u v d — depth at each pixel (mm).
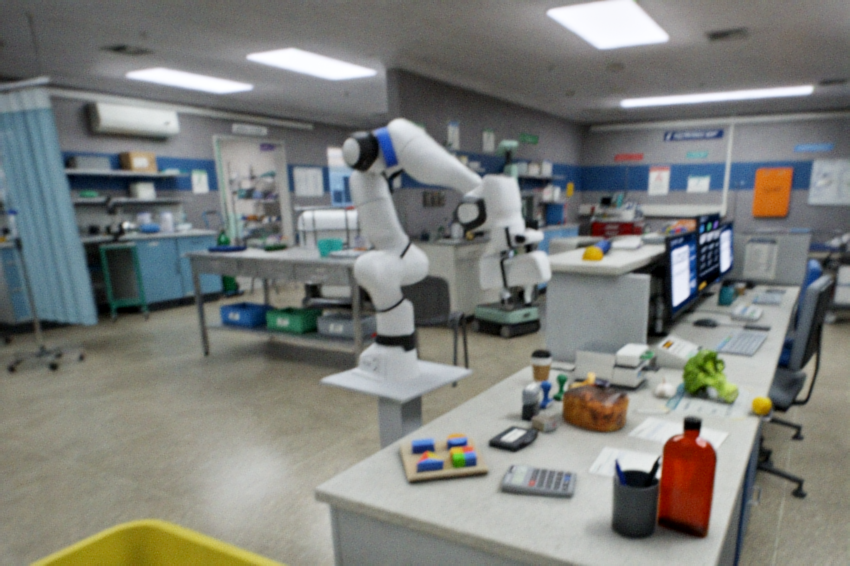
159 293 7189
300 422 3667
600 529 1086
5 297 5901
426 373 1914
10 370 4701
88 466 3073
